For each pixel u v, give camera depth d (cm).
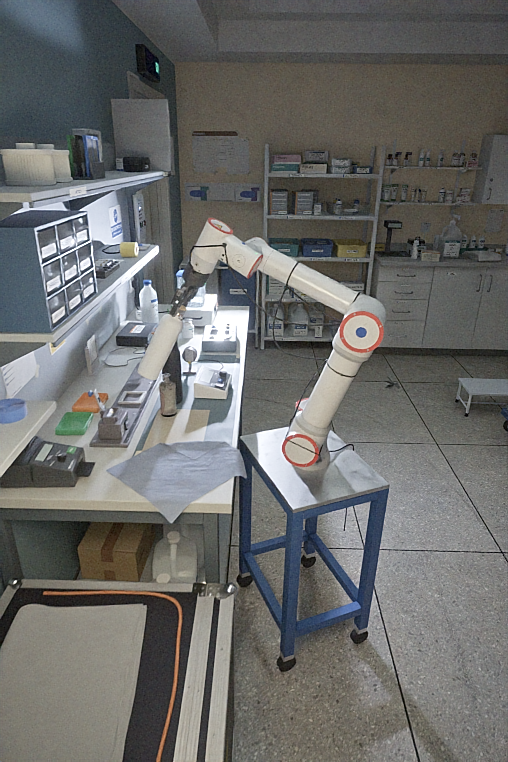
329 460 174.3
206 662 116.6
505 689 179.7
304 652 192.2
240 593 217.6
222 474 143.7
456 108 441.3
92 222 219.2
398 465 309.2
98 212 227.0
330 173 428.0
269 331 482.7
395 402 388.3
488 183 442.2
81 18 211.3
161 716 105.4
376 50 382.8
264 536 250.3
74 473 136.6
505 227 482.0
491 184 442.5
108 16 247.5
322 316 497.1
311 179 468.2
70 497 133.5
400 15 358.7
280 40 381.6
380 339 132.8
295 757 158.6
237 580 218.7
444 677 183.6
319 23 376.6
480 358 475.4
